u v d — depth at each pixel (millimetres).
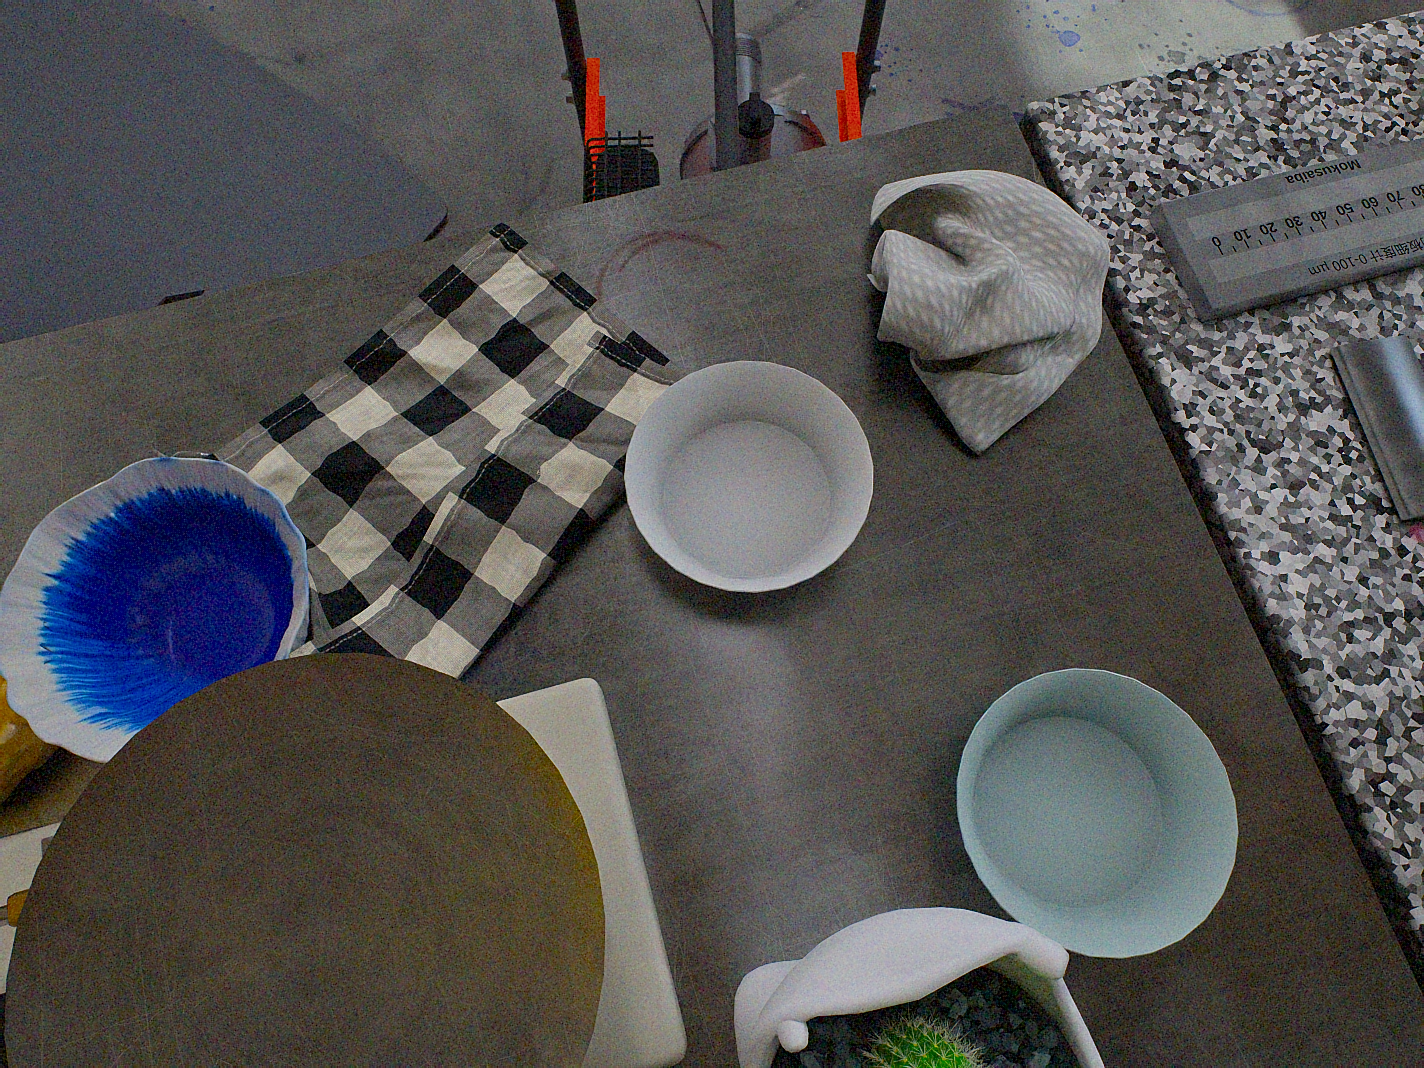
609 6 1588
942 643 416
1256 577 424
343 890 243
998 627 417
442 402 450
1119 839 386
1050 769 395
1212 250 461
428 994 235
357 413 448
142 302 1400
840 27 1568
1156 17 1567
